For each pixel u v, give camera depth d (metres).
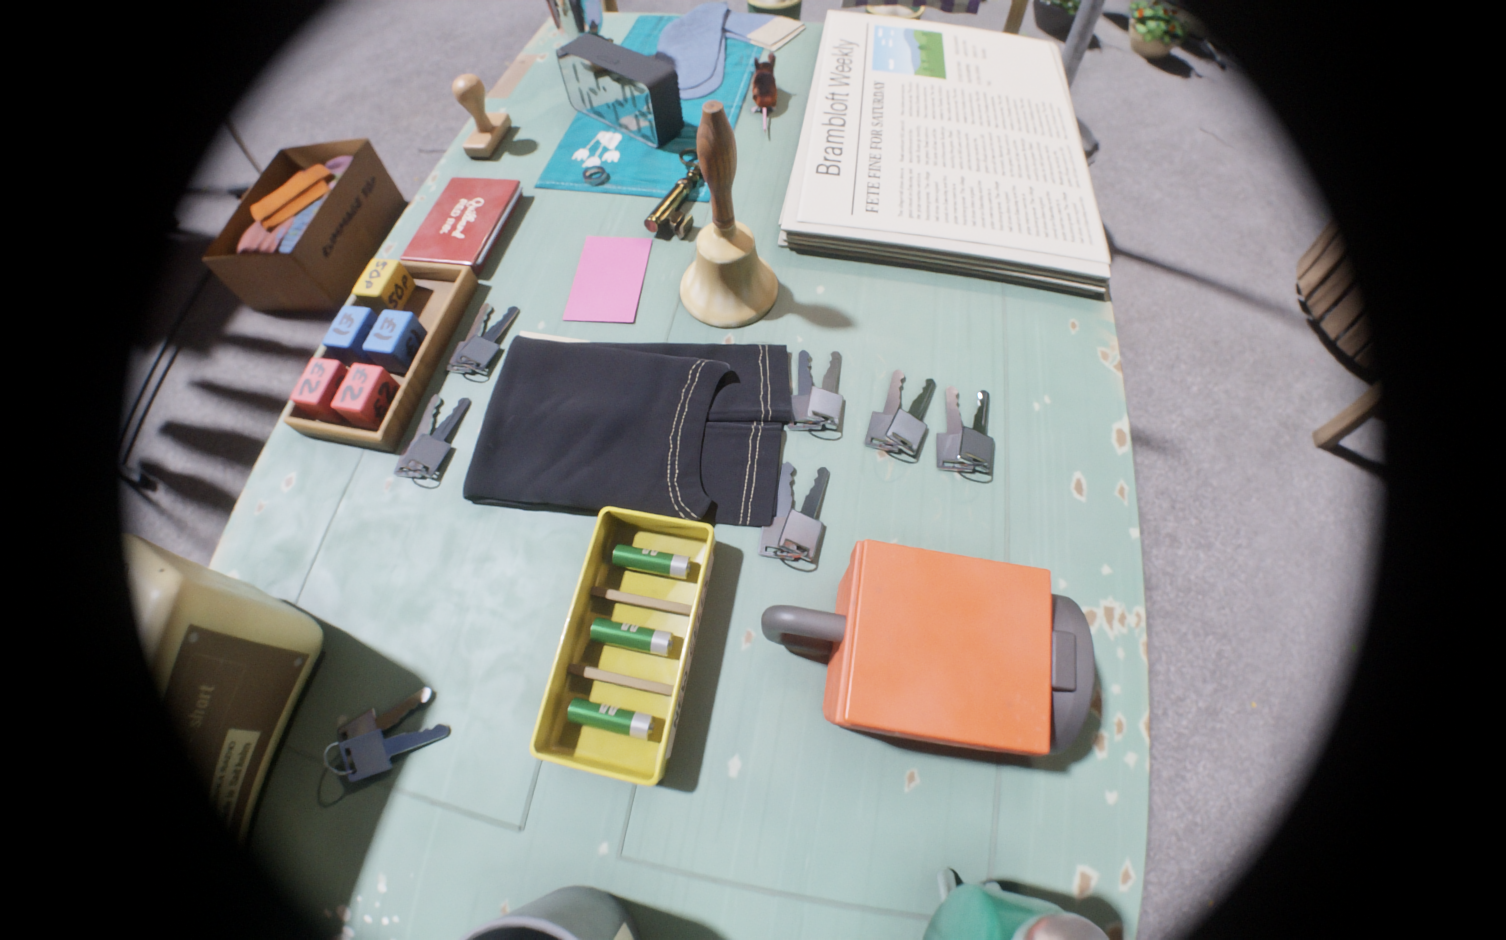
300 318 1.449
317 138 1.833
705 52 0.609
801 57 0.609
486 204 0.487
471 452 0.401
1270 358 1.341
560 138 0.553
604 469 0.378
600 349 0.421
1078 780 0.304
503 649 0.343
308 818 0.297
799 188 0.475
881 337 0.437
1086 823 0.294
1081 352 0.429
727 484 0.382
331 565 0.366
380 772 0.307
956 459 0.387
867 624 0.261
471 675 0.336
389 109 1.875
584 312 0.451
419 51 2.061
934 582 0.269
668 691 0.320
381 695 0.330
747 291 0.430
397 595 0.357
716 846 0.296
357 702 0.328
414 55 2.049
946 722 0.242
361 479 0.393
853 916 0.280
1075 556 0.361
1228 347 1.355
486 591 0.358
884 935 0.275
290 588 0.359
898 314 0.446
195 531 1.184
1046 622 0.259
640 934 0.277
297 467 0.399
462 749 0.318
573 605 0.324
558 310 0.454
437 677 0.335
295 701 0.314
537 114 0.574
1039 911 0.212
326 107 1.929
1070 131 0.512
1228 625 1.059
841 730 0.321
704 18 0.628
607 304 0.454
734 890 0.287
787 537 0.359
